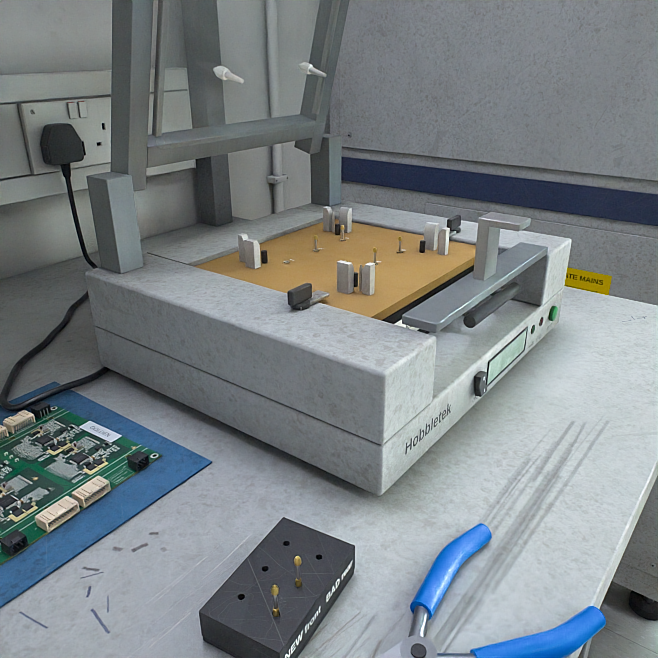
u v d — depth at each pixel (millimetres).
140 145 535
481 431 507
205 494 438
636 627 1266
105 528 405
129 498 431
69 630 337
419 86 1154
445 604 351
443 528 406
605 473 456
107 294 545
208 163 1035
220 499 433
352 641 330
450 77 1112
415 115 1178
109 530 403
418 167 1212
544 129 1044
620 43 936
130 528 407
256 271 566
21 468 460
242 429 490
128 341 551
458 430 508
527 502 428
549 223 1092
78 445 482
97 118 846
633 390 565
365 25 1179
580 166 1029
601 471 459
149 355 537
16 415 510
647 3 899
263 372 451
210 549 390
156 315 510
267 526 408
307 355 417
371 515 417
